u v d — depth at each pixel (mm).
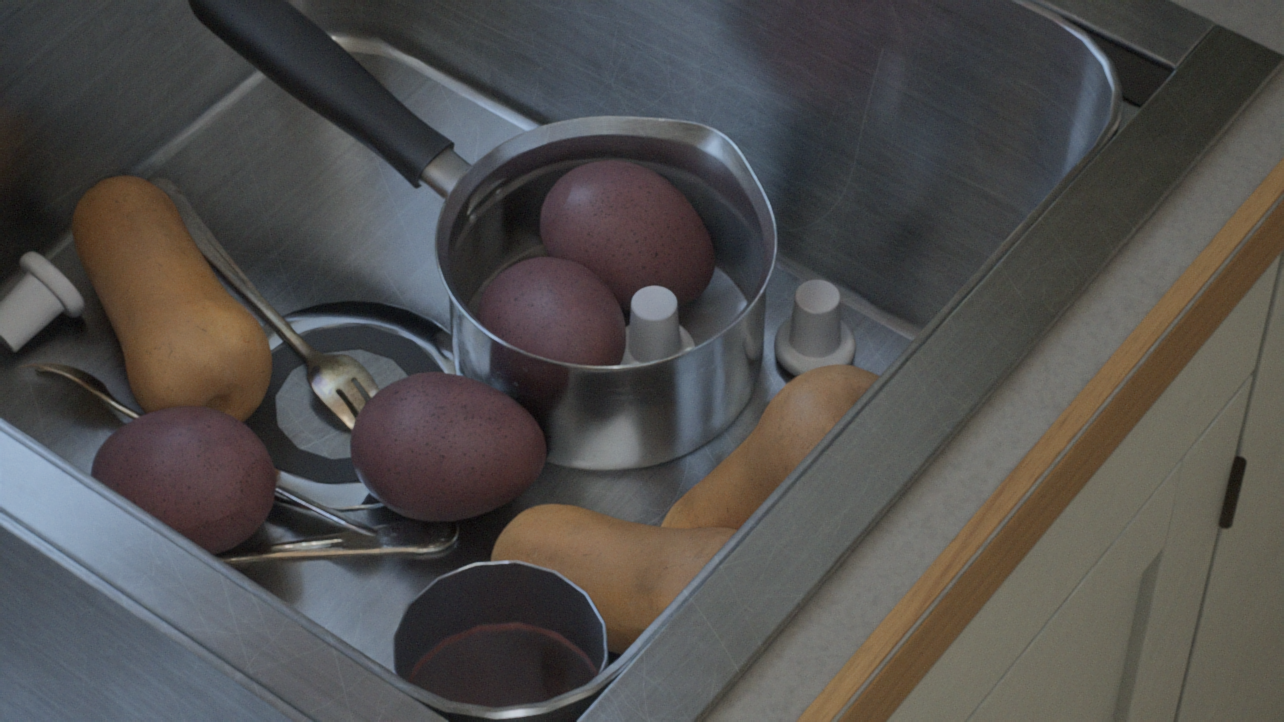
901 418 996
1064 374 1013
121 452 1175
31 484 980
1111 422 1018
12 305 1260
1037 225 1052
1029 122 1161
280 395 1256
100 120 1304
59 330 1280
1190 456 1256
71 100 1282
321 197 1330
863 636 944
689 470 1230
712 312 1278
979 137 1184
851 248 1273
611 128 1262
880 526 972
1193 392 1211
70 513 972
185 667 948
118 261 1241
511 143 1253
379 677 931
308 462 1233
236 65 1366
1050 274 1037
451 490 1177
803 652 940
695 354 1188
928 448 988
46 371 1265
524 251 1300
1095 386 1009
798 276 1298
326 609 1186
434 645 1082
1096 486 1158
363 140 1263
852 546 962
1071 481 1012
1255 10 1127
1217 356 1215
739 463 1121
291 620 945
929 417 996
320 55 1266
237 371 1207
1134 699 1385
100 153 1314
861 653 939
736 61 1248
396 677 931
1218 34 1113
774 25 1220
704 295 1285
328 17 1385
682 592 952
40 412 1251
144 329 1212
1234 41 1111
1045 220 1053
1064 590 1191
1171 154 1074
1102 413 1005
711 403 1219
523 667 1112
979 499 979
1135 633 1350
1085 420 999
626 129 1262
